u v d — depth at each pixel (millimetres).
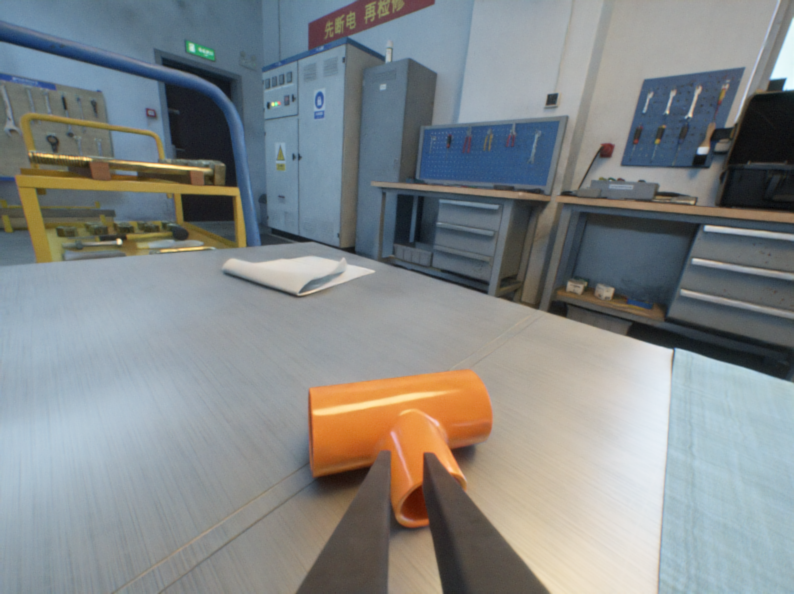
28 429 166
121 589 107
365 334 304
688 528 143
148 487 141
